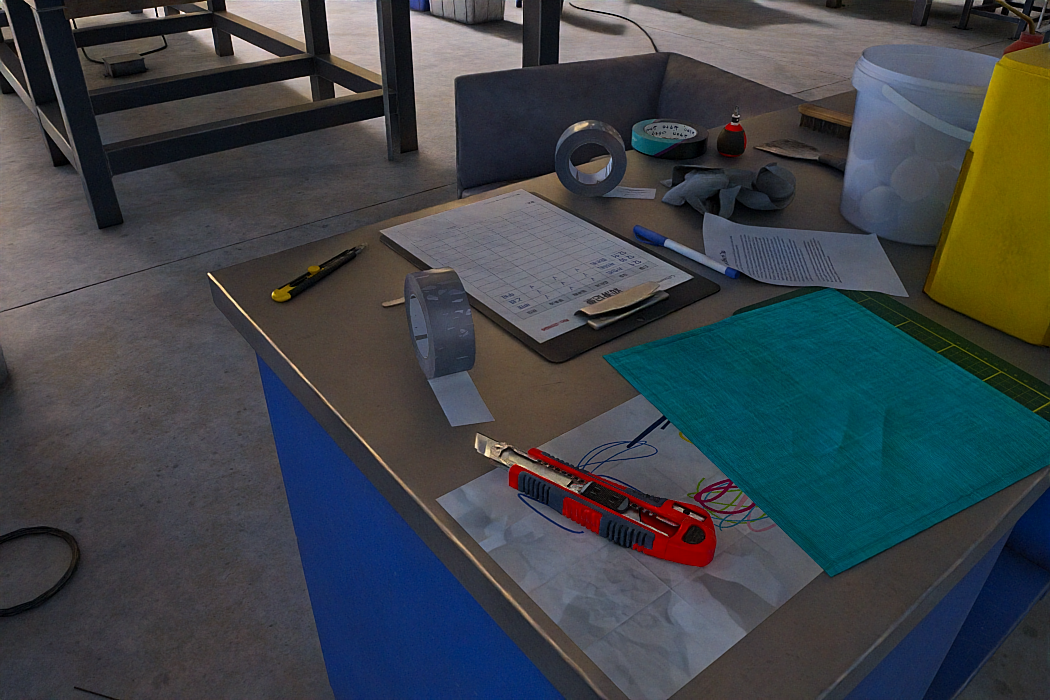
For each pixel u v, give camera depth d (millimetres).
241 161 3462
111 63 4591
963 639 1227
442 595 644
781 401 657
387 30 3281
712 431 624
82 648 1405
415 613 720
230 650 1413
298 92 4362
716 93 1981
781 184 1033
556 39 2961
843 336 738
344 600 928
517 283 814
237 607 1493
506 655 577
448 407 647
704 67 2086
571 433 621
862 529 537
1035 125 666
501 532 534
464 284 811
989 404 653
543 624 473
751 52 5312
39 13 2447
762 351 719
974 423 631
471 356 648
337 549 869
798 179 1080
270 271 838
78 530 1645
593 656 454
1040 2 7606
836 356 710
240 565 1579
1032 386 677
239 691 1345
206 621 1464
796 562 514
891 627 472
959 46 5703
